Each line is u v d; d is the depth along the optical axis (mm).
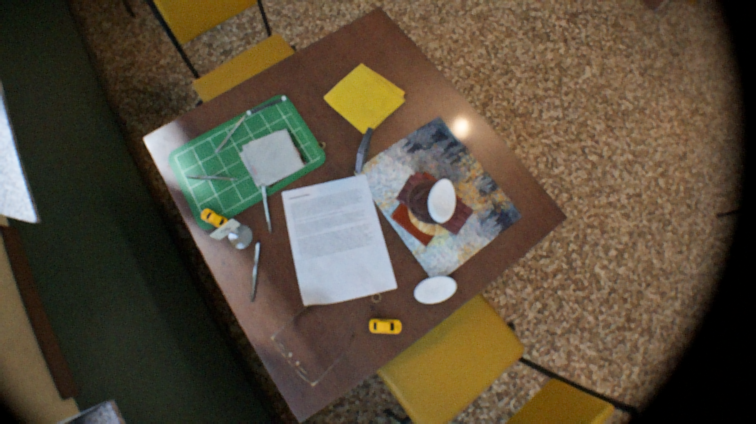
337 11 2047
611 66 1897
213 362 1142
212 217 861
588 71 1886
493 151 938
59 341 584
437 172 918
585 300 1466
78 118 1284
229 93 1012
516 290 1494
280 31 2002
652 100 1817
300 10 2053
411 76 1023
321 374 757
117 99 1864
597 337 1406
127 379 695
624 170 1677
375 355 770
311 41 1974
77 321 666
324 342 781
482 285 818
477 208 883
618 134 1747
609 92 1837
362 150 779
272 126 971
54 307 627
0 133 796
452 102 992
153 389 755
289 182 914
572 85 1854
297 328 793
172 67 1928
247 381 1301
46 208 791
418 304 807
